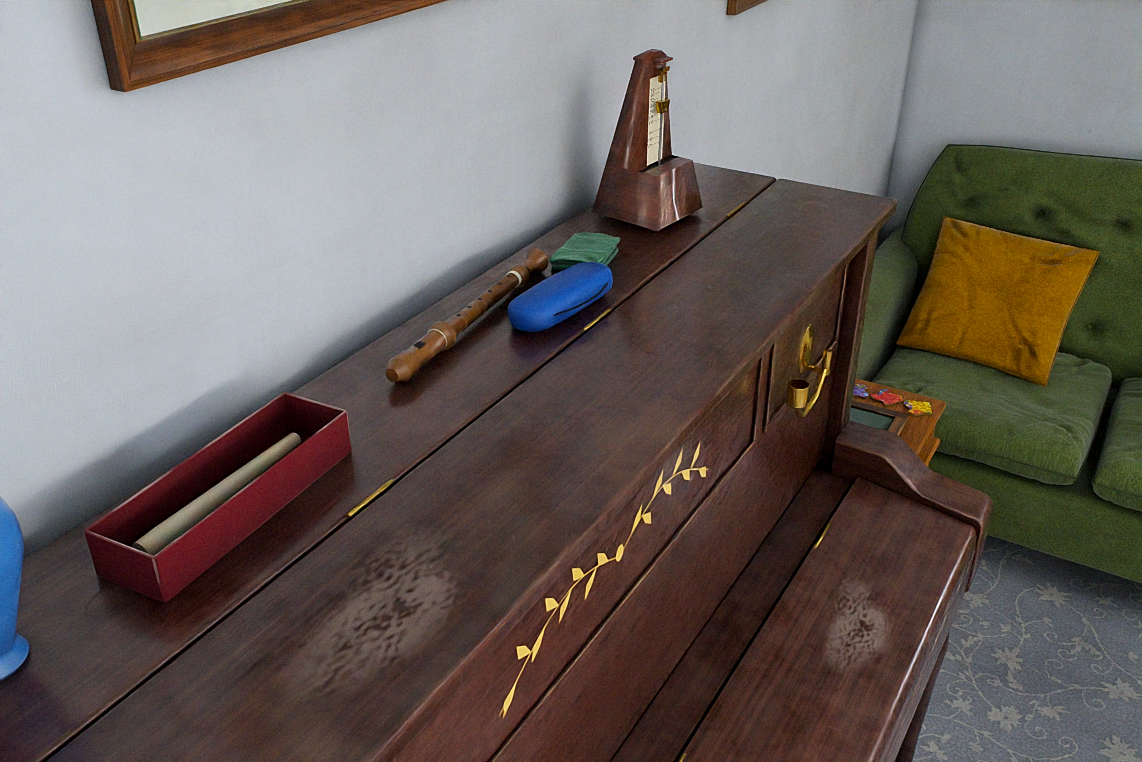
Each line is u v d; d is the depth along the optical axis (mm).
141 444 991
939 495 1673
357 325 1215
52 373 891
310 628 805
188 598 834
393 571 860
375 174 1174
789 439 1565
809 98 2365
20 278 844
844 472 1723
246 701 744
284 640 794
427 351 1132
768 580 1514
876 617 1455
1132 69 2744
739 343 1190
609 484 961
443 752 878
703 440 1236
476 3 1251
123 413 964
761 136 2171
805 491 1695
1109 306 2787
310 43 1042
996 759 2211
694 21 1764
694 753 1240
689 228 1477
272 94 1017
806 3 2193
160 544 867
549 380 1121
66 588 845
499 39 1308
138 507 879
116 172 893
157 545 865
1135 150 2820
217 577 855
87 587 846
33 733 722
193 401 1032
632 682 1241
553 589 982
